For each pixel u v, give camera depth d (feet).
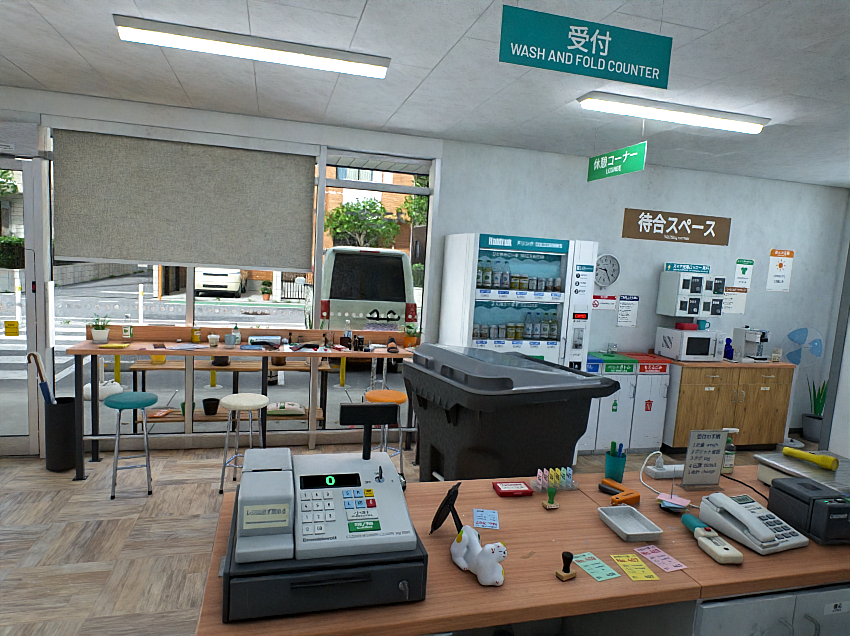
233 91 11.326
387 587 3.645
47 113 12.152
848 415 6.711
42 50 9.528
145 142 12.936
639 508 5.474
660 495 5.565
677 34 7.358
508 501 5.452
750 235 17.527
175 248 13.389
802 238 18.087
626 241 16.381
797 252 18.110
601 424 15.480
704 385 15.873
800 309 18.460
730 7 6.534
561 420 8.644
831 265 18.560
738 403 16.286
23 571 8.625
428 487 5.670
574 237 15.916
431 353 9.152
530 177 15.318
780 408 16.736
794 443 17.549
